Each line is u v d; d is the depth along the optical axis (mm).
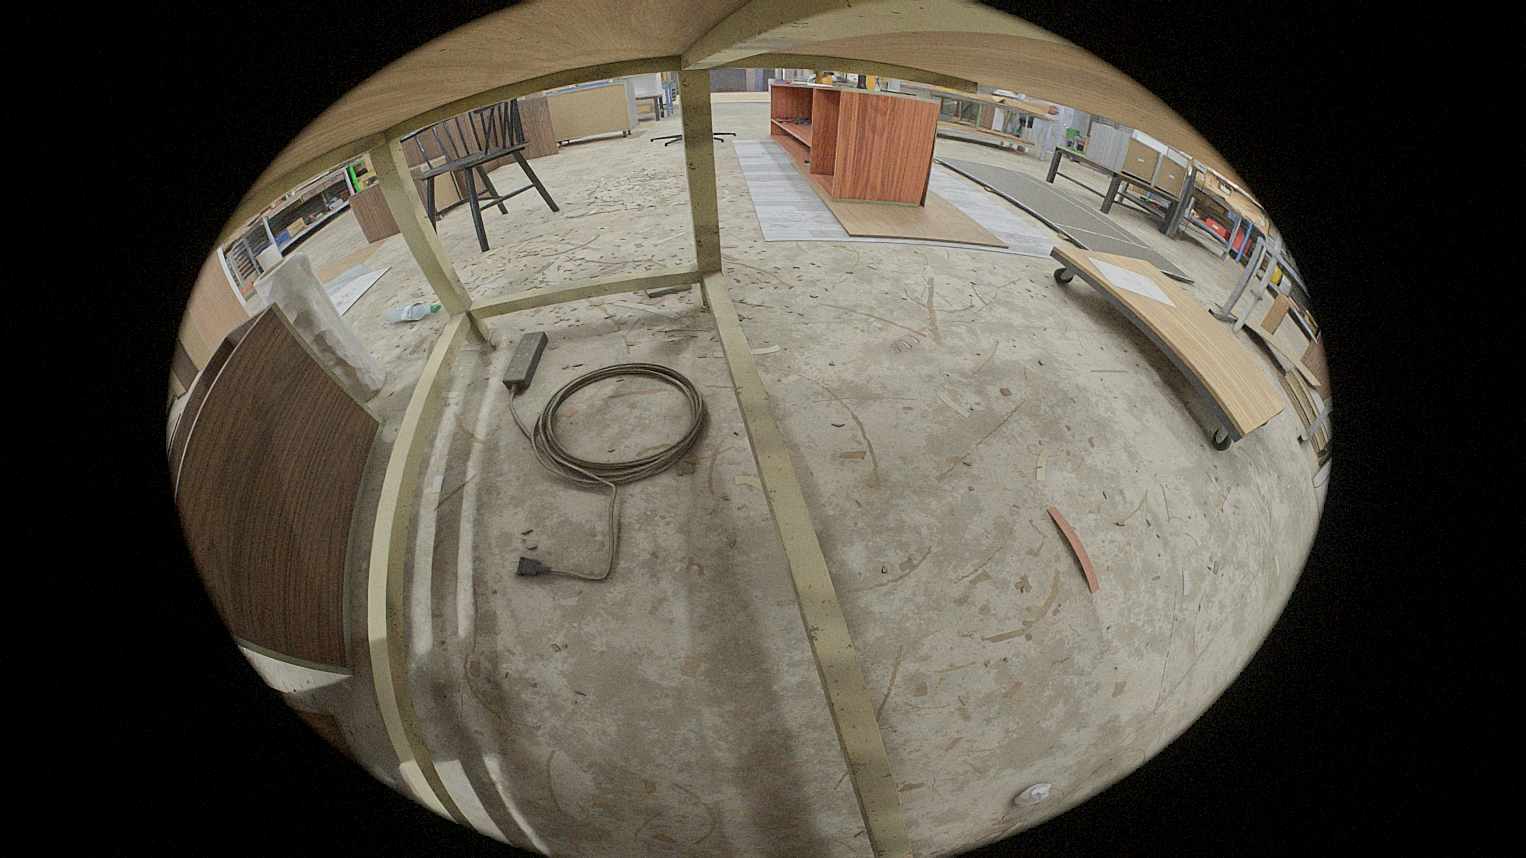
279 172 143
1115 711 345
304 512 459
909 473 681
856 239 1248
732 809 320
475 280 1168
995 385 814
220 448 278
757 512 641
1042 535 591
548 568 561
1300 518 464
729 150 2313
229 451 300
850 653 395
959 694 432
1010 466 683
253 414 368
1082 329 967
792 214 1395
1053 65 123
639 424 756
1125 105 148
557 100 2518
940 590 545
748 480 675
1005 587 538
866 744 317
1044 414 761
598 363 865
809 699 447
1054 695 402
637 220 1401
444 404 800
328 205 2856
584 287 870
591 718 419
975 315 980
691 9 117
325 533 498
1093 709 363
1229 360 713
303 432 497
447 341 765
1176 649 391
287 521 409
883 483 670
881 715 423
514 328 966
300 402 495
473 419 770
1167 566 514
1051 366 858
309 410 519
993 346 899
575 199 1668
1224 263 2015
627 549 599
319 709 287
